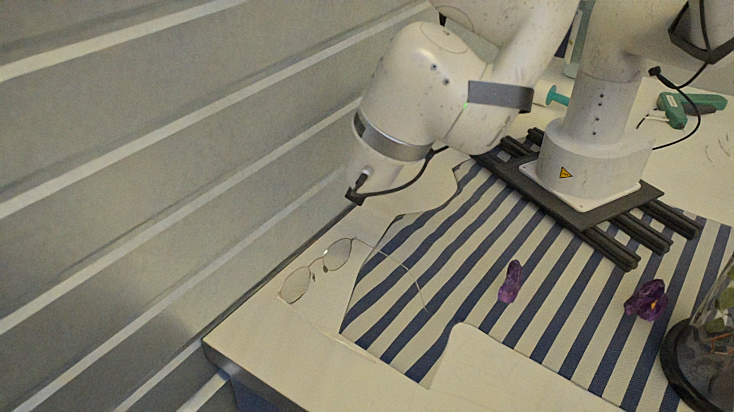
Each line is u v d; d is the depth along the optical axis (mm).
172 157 452
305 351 559
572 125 709
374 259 674
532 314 602
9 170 342
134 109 404
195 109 460
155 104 418
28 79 332
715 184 827
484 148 430
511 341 572
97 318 446
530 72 401
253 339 571
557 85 1124
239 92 497
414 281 642
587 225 693
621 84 647
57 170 374
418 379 531
